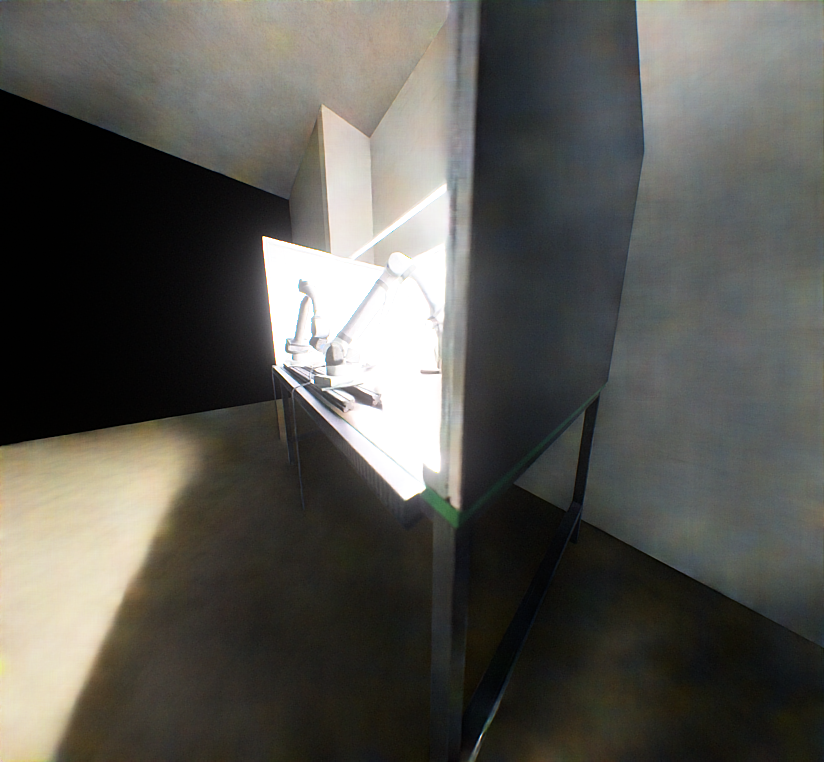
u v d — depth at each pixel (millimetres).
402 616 706
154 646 639
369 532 1013
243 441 1916
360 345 1845
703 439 761
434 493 237
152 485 1342
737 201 662
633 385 884
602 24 292
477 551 921
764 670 590
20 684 569
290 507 1164
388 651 627
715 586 776
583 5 243
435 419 449
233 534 1004
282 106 1879
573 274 349
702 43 680
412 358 1817
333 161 1979
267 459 1629
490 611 719
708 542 777
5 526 1051
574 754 471
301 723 510
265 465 1551
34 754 473
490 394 213
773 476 665
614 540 970
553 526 1043
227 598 757
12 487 1328
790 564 659
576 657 615
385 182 2054
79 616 708
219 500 1216
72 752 475
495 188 174
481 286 179
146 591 778
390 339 2012
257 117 1971
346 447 373
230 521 1076
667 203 767
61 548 939
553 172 246
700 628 675
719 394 725
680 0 702
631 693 552
